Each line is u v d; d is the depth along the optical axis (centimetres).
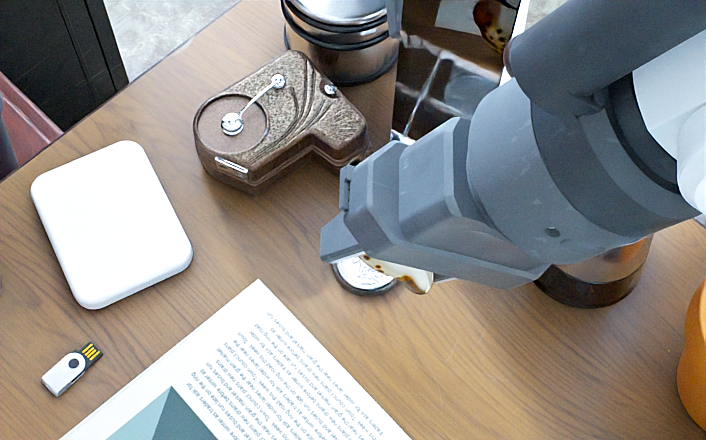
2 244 63.5
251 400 58.6
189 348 60.1
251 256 63.4
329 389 59.0
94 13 135.1
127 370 59.7
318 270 63.0
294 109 63.8
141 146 67.1
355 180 47.0
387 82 69.9
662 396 59.5
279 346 60.2
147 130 67.7
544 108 36.7
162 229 62.8
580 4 33.9
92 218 63.1
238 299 61.6
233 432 57.7
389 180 46.5
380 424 58.1
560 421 58.7
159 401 58.5
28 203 64.9
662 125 33.8
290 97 64.2
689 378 55.9
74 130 67.6
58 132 90.0
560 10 34.9
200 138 62.5
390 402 59.0
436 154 44.5
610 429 58.5
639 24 32.1
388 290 62.4
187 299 61.9
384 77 70.1
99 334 60.7
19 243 63.5
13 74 131.1
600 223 38.8
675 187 37.4
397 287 62.5
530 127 38.9
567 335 61.2
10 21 124.2
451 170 43.6
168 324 61.1
